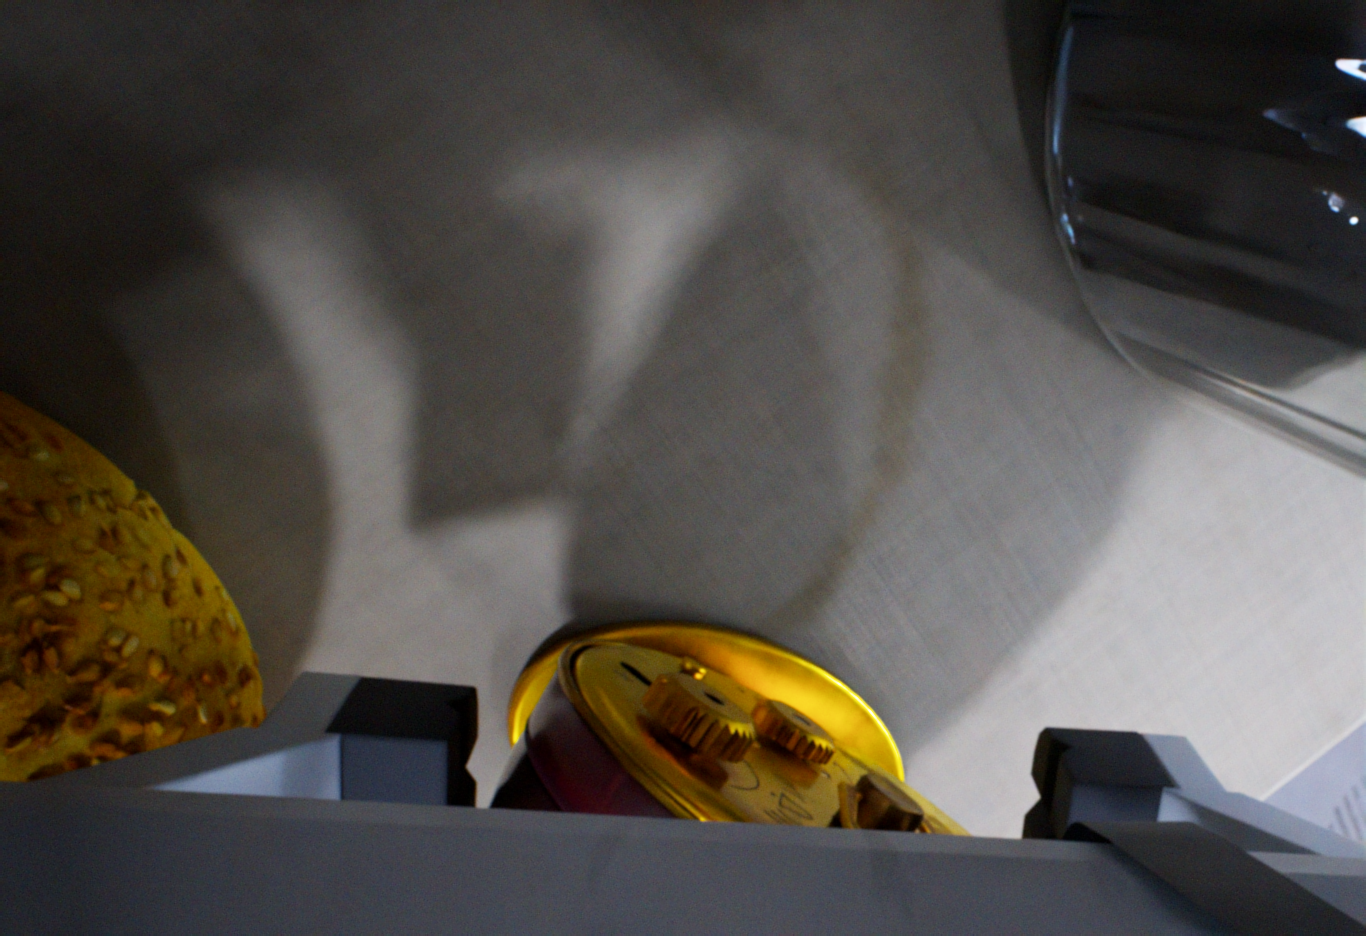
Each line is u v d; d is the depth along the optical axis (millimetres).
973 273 177
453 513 164
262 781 120
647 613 176
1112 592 201
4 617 124
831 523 181
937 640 193
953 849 101
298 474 156
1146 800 142
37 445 131
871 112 165
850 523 182
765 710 158
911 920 91
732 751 137
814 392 175
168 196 143
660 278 163
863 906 92
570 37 151
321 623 162
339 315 152
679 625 176
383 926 82
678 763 131
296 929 80
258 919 81
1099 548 198
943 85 167
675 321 165
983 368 182
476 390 160
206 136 142
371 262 151
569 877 90
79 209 140
